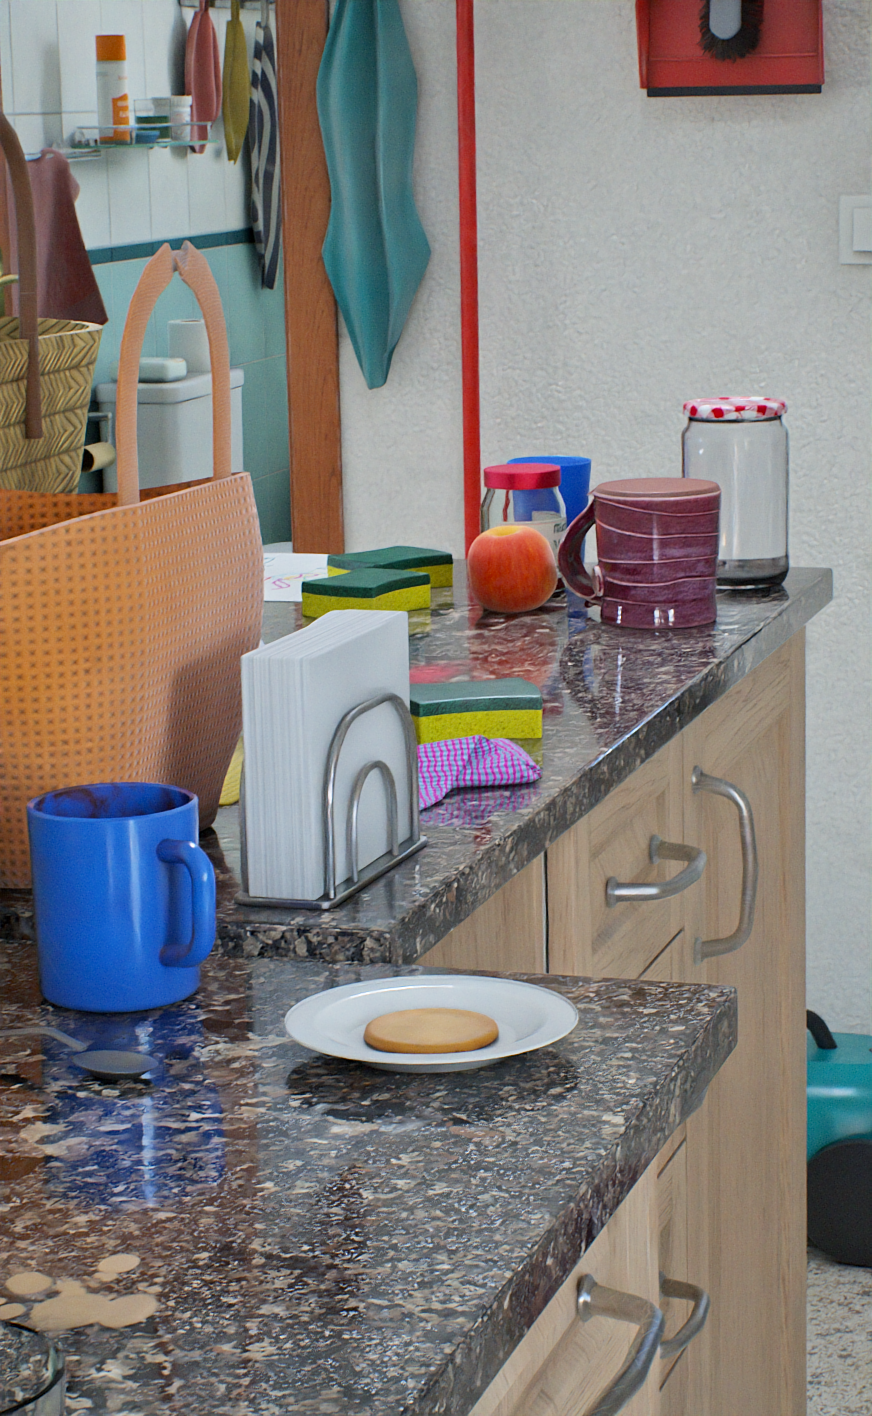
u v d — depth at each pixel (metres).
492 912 1.959
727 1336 2.459
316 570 2.709
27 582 1.571
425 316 3.915
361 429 3.968
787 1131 2.673
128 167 6.108
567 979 1.488
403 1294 1.103
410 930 1.578
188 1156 1.252
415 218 3.865
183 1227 1.173
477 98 3.843
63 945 1.444
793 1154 2.691
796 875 2.660
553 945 1.972
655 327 3.830
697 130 3.770
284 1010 1.448
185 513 1.657
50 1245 1.158
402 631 1.692
